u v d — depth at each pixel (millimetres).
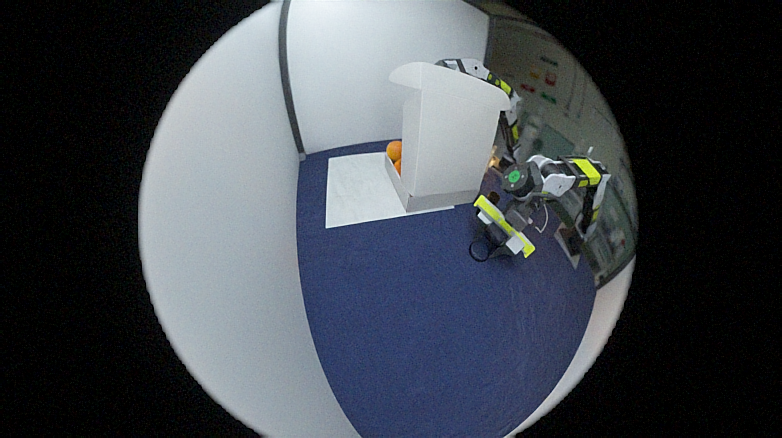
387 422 118
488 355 203
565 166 181
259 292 141
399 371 197
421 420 119
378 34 318
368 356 214
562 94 557
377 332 245
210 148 83
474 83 218
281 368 100
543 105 909
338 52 346
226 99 88
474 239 361
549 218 476
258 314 120
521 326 231
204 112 55
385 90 550
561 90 533
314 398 106
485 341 225
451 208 460
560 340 166
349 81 467
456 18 241
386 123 689
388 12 223
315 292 284
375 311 271
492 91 232
